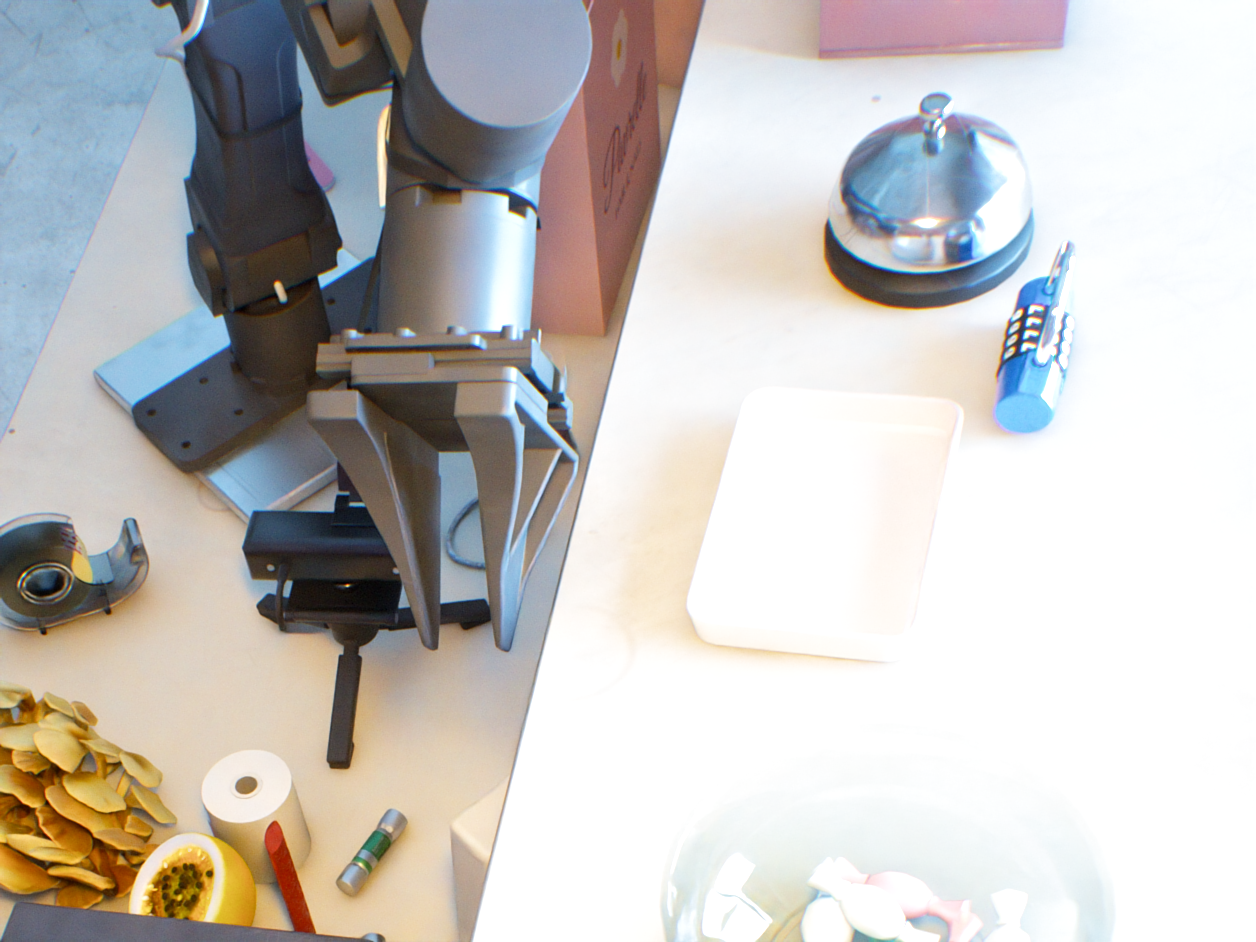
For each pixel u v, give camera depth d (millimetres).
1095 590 813
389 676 1240
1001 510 843
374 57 803
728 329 925
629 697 818
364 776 1201
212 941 1027
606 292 1365
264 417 1353
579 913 764
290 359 1344
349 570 1172
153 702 1257
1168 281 899
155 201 1526
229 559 1314
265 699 1245
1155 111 959
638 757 801
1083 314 896
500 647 845
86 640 1293
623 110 1338
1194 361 871
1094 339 887
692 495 873
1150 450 848
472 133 738
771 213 963
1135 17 997
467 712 1216
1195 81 966
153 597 1306
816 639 805
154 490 1359
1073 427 861
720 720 805
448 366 771
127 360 1417
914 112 985
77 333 1457
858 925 712
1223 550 814
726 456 882
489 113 728
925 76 998
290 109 1148
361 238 1469
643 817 784
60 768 1213
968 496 849
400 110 807
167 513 1346
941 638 811
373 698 1233
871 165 903
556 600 852
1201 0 995
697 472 880
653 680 821
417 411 808
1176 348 877
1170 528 824
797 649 814
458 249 790
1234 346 872
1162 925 727
